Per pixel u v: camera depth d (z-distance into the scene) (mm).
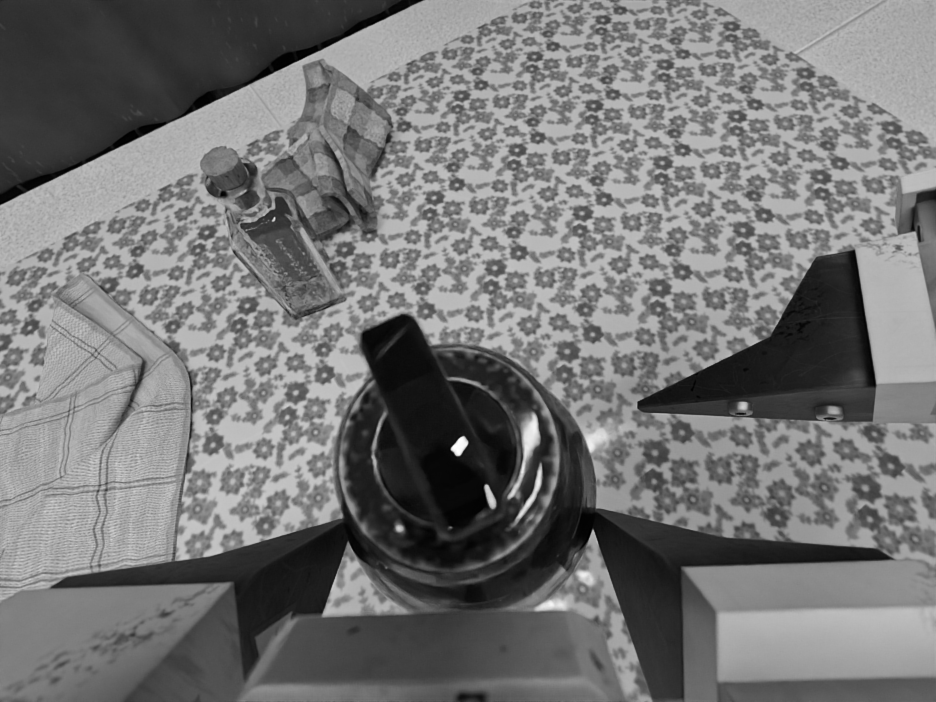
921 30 439
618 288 348
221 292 369
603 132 412
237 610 76
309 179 390
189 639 64
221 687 71
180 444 315
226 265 380
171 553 289
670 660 79
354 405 75
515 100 434
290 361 341
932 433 293
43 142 412
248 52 454
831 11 457
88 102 414
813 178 377
